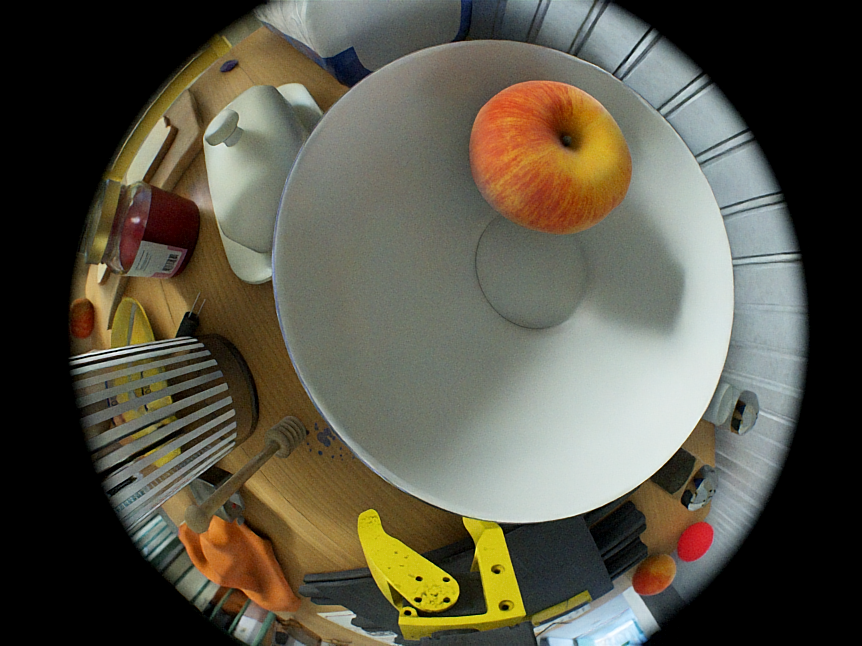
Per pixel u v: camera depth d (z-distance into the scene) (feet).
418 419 0.342
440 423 0.355
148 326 0.423
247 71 0.402
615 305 0.421
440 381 0.381
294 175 0.225
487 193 0.305
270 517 0.532
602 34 0.193
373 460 0.254
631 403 0.365
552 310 0.462
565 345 0.432
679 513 0.565
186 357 0.318
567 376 0.416
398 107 0.279
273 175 0.306
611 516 0.523
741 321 0.358
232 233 0.337
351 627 0.600
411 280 0.387
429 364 0.382
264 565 0.521
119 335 0.437
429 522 0.528
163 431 0.205
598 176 0.209
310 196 0.256
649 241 0.372
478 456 0.342
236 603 3.896
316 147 0.232
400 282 0.378
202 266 0.470
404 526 0.529
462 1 0.213
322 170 0.257
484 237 0.450
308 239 0.270
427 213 0.387
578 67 0.221
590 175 0.210
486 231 0.449
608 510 0.423
